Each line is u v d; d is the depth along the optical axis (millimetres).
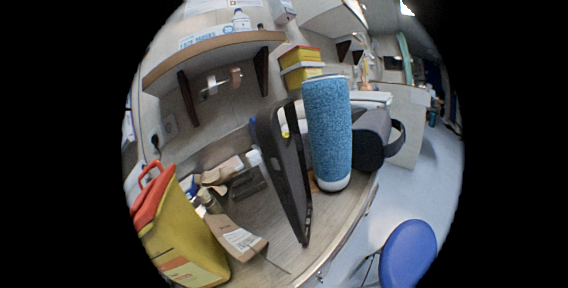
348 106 142
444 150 686
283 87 564
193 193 265
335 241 118
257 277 98
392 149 150
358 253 567
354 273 449
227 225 164
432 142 1025
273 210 202
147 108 152
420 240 142
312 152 194
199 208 191
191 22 150
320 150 171
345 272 484
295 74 468
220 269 83
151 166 67
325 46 694
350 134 161
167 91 207
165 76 133
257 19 352
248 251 117
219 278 75
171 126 263
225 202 241
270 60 478
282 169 74
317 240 137
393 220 631
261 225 177
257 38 267
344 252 620
